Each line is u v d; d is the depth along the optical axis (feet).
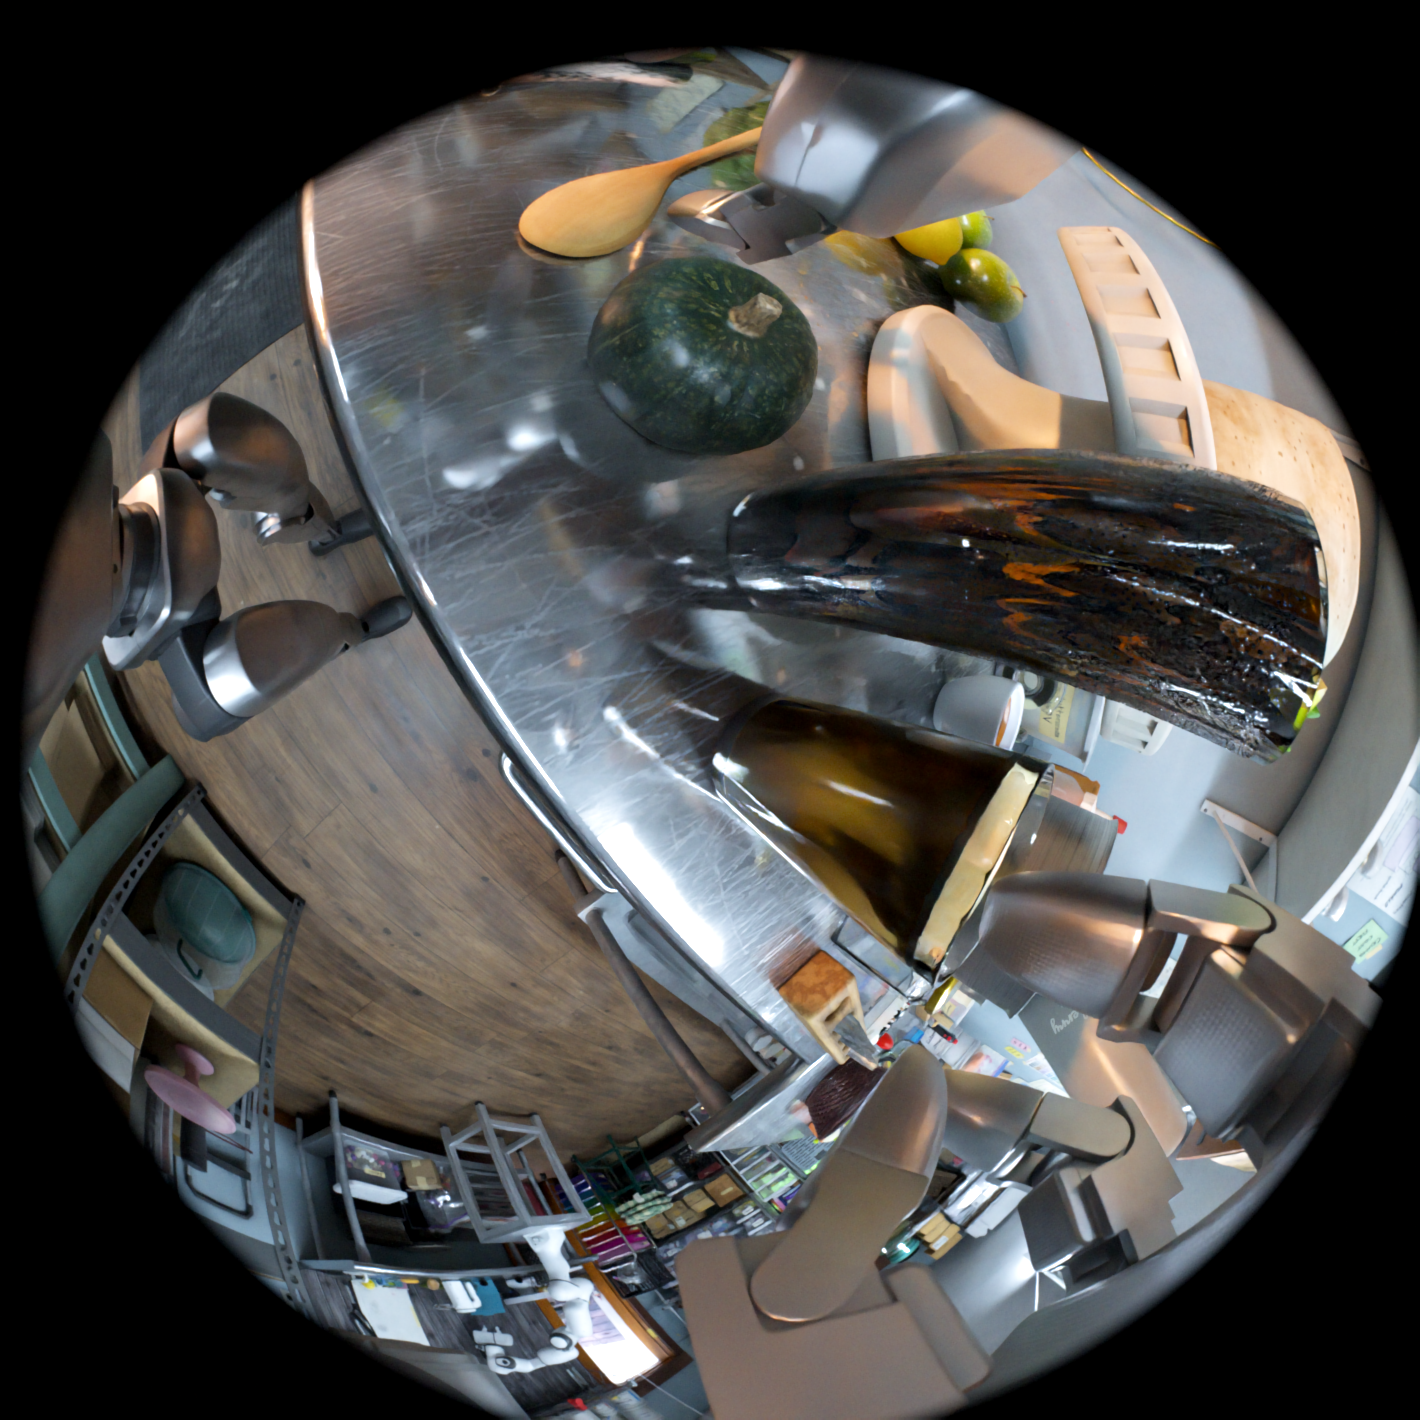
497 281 0.179
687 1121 7.592
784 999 0.936
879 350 0.429
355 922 2.634
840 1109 1.625
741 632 0.525
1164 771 1.241
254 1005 1.790
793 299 0.356
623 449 0.353
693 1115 7.825
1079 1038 0.318
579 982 4.495
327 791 2.289
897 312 0.429
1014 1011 0.419
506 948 3.743
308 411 1.151
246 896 1.608
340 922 2.529
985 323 0.616
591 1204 5.070
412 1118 3.377
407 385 0.198
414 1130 3.426
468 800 3.111
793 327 0.236
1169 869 1.348
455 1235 2.242
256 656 0.576
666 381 0.239
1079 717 1.099
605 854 0.517
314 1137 1.721
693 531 0.436
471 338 0.207
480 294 0.180
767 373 0.251
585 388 0.300
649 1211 4.801
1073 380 0.691
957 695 0.841
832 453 0.503
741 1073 8.707
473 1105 4.034
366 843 2.602
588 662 0.422
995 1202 3.483
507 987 3.882
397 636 2.368
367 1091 2.853
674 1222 5.230
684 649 0.485
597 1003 4.800
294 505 0.868
